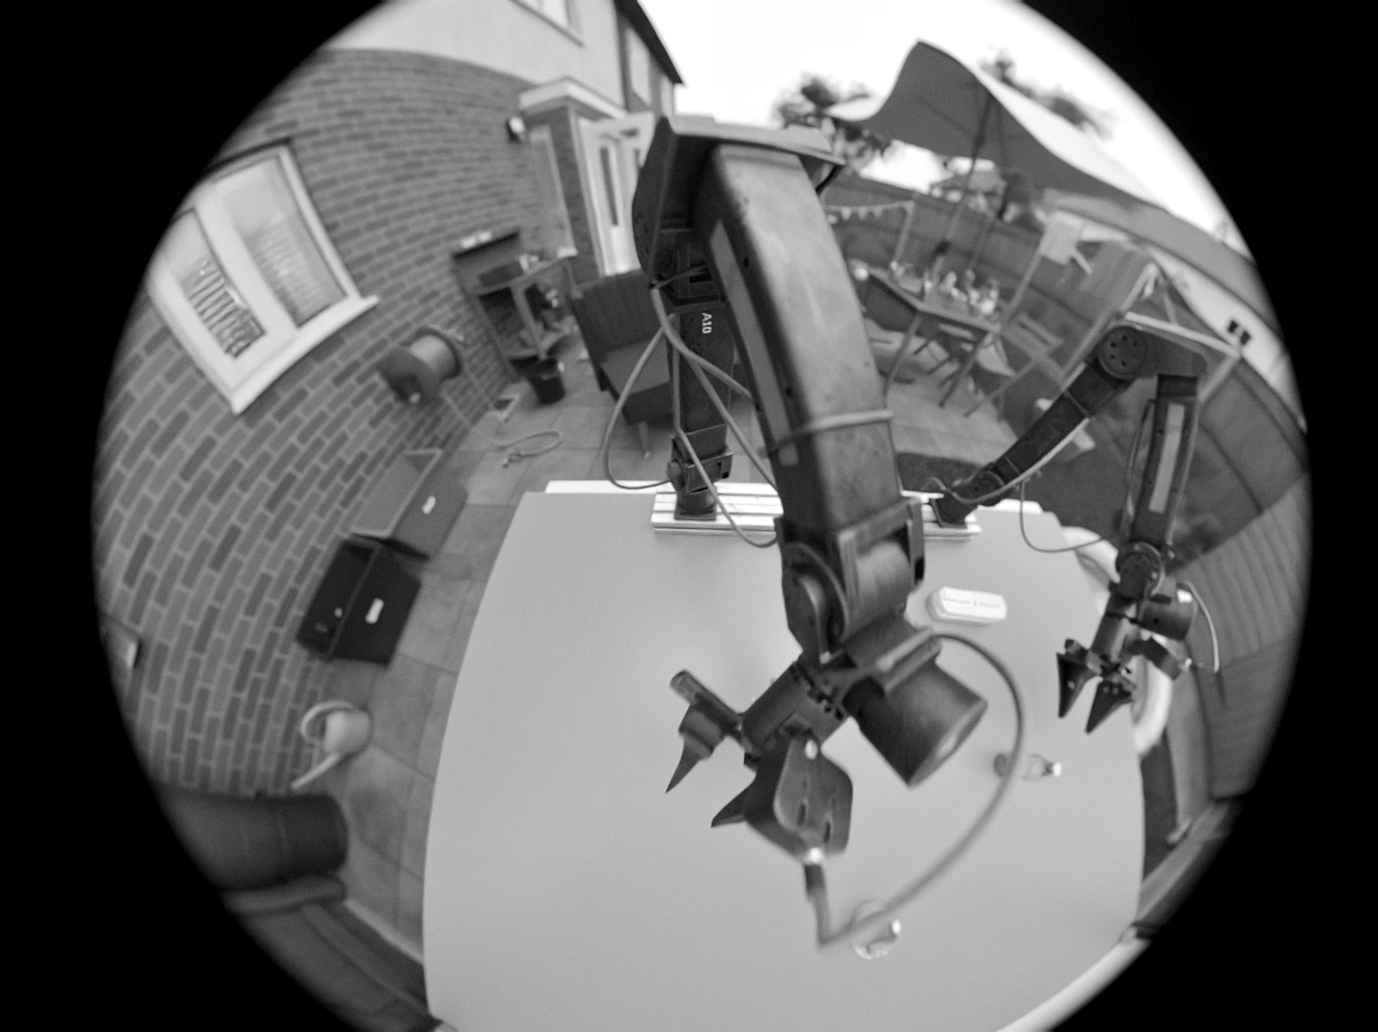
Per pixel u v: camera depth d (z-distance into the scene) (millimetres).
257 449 549
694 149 79
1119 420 1805
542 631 414
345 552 976
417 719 868
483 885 208
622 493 556
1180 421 98
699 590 450
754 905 216
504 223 1624
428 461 1319
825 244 97
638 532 508
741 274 106
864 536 119
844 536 115
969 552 466
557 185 1878
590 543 498
